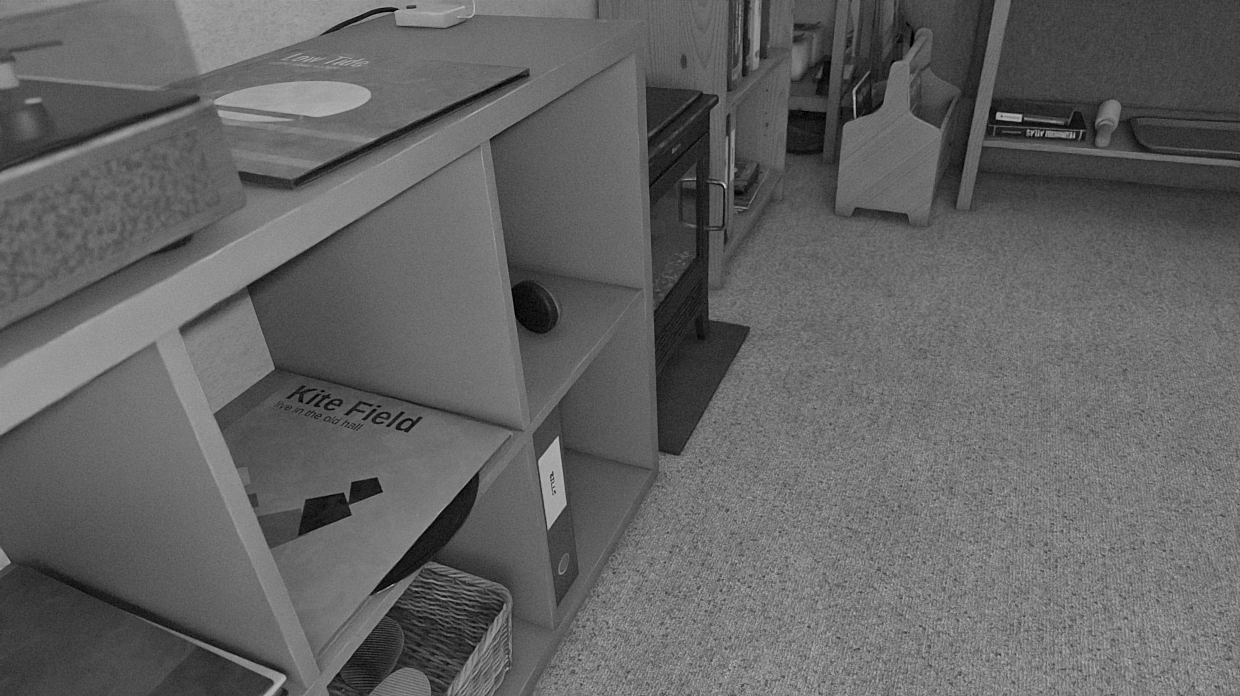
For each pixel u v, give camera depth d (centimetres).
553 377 100.0
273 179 57.2
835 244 211.7
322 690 66.3
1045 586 116.3
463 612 106.3
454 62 82.9
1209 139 205.9
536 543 101.6
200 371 97.3
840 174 220.7
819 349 170.6
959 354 166.5
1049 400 152.3
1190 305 178.0
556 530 108.4
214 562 59.2
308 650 63.9
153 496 57.5
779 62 205.9
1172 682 102.8
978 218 220.7
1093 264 195.8
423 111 68.7
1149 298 181.3
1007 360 163.9
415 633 110.6
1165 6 207.9
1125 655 106.4
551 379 99.6
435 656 107.4
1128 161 229.0
